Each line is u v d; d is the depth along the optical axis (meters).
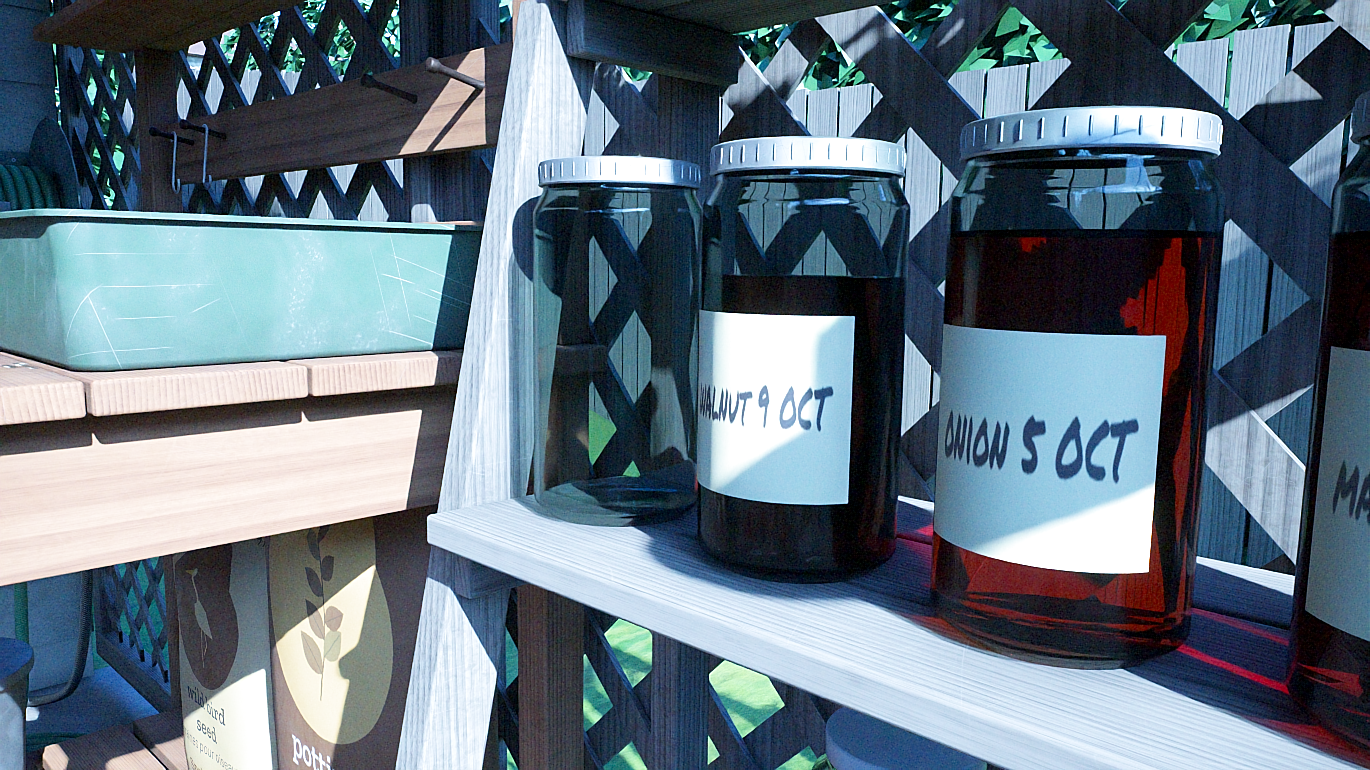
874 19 0.694
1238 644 0.409
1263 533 2.875
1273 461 0.541
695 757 0.803
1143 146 0.350
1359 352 0.303
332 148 1.146
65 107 2.031
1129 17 0.582
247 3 1.212
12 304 0.683
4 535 0.590
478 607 0.634
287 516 0.713
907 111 0.681
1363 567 0.303
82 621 2.029
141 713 2.061
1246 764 0.310
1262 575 0.501
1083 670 0.380
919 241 0.692
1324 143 2.690
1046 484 0.367
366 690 0.953
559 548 0.531
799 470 0.461
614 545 0.538
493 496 0.634
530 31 0.631
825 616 0.435
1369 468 0.300
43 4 2.043
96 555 0.626
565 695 0.909
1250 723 0.338
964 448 0.392
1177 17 0.564
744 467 0.470
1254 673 0.380
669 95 0.729
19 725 1.276
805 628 0.420
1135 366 0.356
